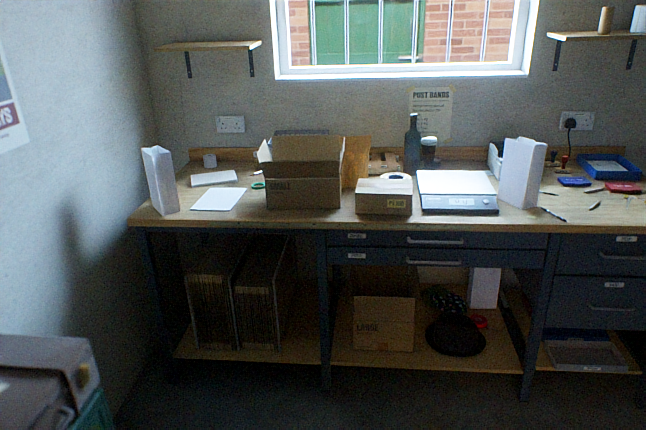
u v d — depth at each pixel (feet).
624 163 7.365
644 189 6.605
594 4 6.868
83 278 6.285
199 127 8.269
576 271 6.077
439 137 7.905
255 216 6.250
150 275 6.797
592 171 7.049
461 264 6.206
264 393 7.391
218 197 6.820
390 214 6.159
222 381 7.653
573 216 5.917
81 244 6.232
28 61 5.238
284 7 7.710
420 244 6.146
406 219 6.008
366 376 7.641
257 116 8.080
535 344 6.612
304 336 7.726
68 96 5.930
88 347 4.154
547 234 5.906
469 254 6.133
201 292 7.073
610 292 6.153
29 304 5.299
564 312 6.349
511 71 7.633
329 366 7.165
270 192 6.320
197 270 7.039
